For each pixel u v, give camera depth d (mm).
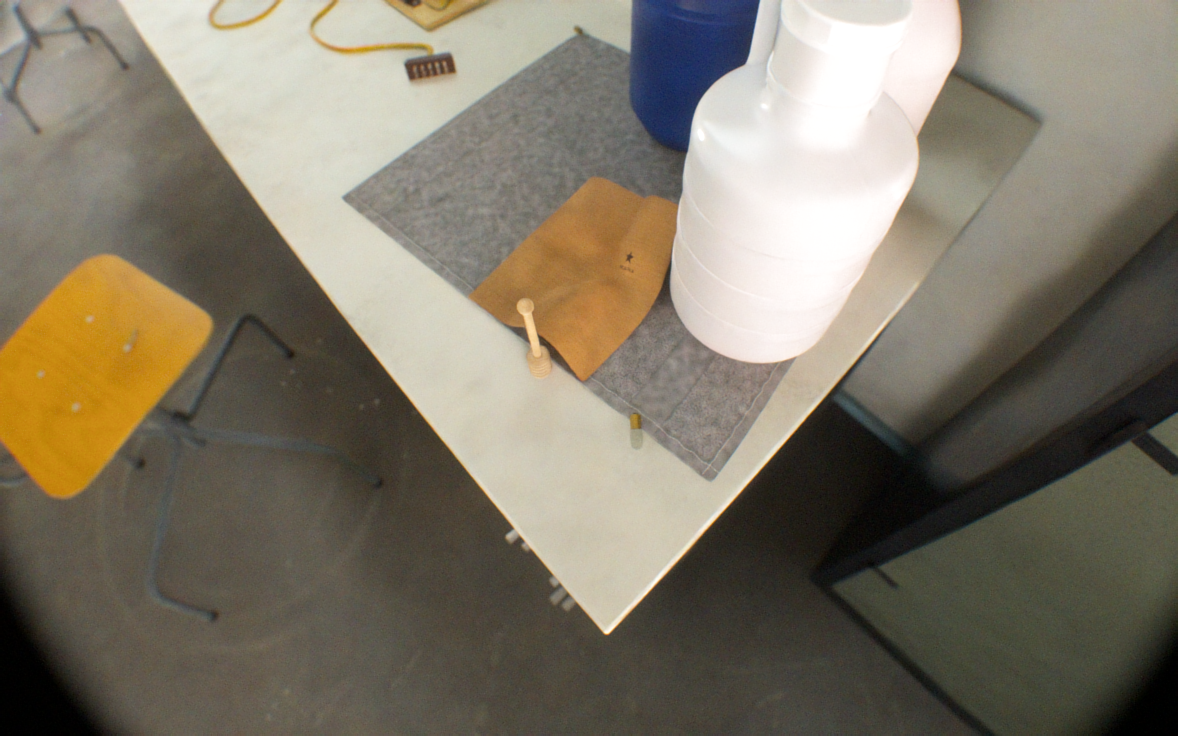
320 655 1144
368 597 1212
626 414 489
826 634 1163
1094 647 624
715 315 468
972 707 983
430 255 585
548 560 430
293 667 1128
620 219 596
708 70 549
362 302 560
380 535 1286
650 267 541
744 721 1078
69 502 1304
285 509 1315
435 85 744
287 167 665
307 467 1373
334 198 636
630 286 556
